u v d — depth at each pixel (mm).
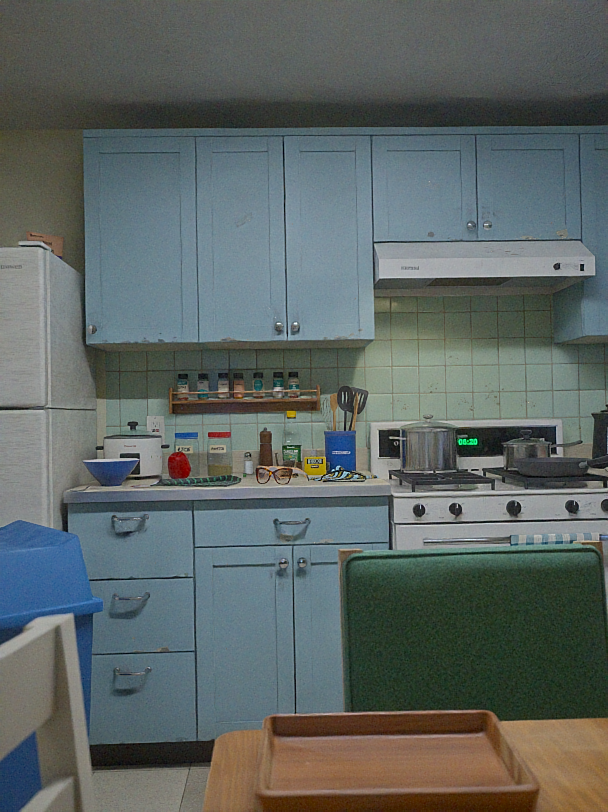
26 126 3116
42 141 3150
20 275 2383
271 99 2898
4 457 2371
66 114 3002
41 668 682
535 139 2894
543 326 3205
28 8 2226
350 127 2873
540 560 1257
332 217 2871
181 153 2848
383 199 2870
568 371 3205
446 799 738
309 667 2547
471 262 2755
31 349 2380
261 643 2551
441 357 3188
